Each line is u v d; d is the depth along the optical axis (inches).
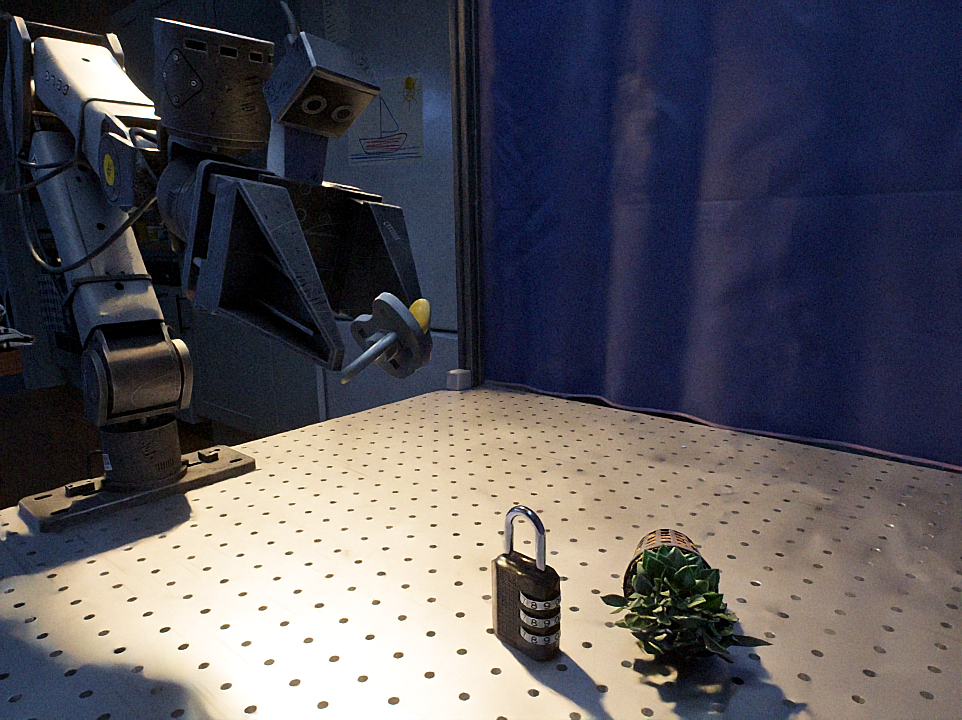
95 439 119.46
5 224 151.10
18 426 128.69
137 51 124.59
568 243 34.11
